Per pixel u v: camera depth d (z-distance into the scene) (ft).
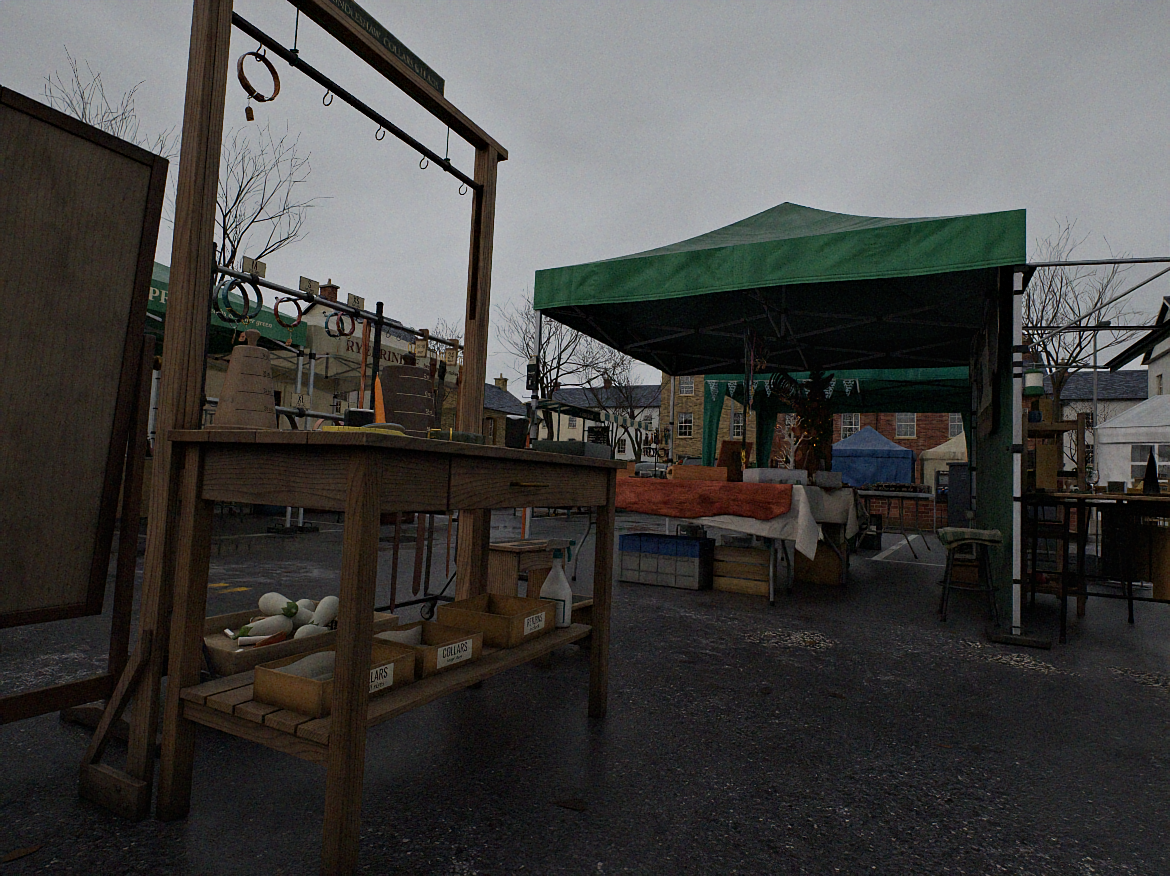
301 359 23.448
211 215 4.660
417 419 5.578
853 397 32.111
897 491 24.111
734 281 13.387
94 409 5.399
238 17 4.894
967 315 18.312
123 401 5.565
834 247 12.560
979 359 16.865
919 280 16.566
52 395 5.130
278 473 4.043
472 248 7.633
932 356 20.396
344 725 3.578
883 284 19.004
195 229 4.559
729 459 15.185
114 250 5.393
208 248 4.644
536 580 9.510
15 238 4.814
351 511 3.678
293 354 32.908
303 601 7.948
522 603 6.572
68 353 5.192
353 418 5.151
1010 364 12.629
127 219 5.450
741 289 13.378
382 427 4.523
